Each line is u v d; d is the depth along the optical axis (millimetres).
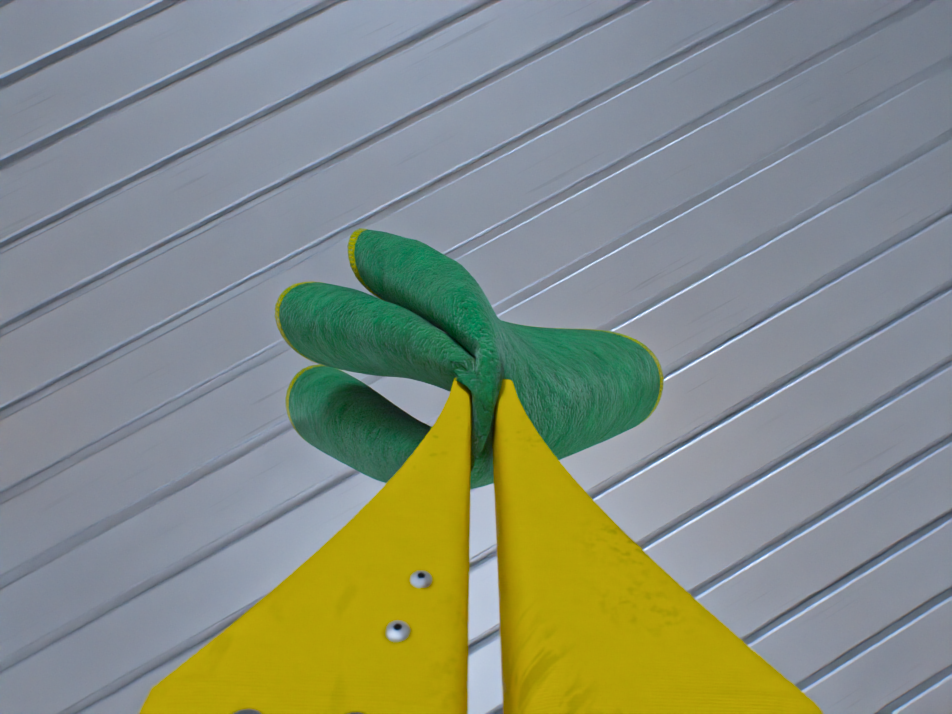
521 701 67
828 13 585
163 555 527
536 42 563
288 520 535
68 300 538
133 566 525
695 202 583
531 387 159
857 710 568
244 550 532
